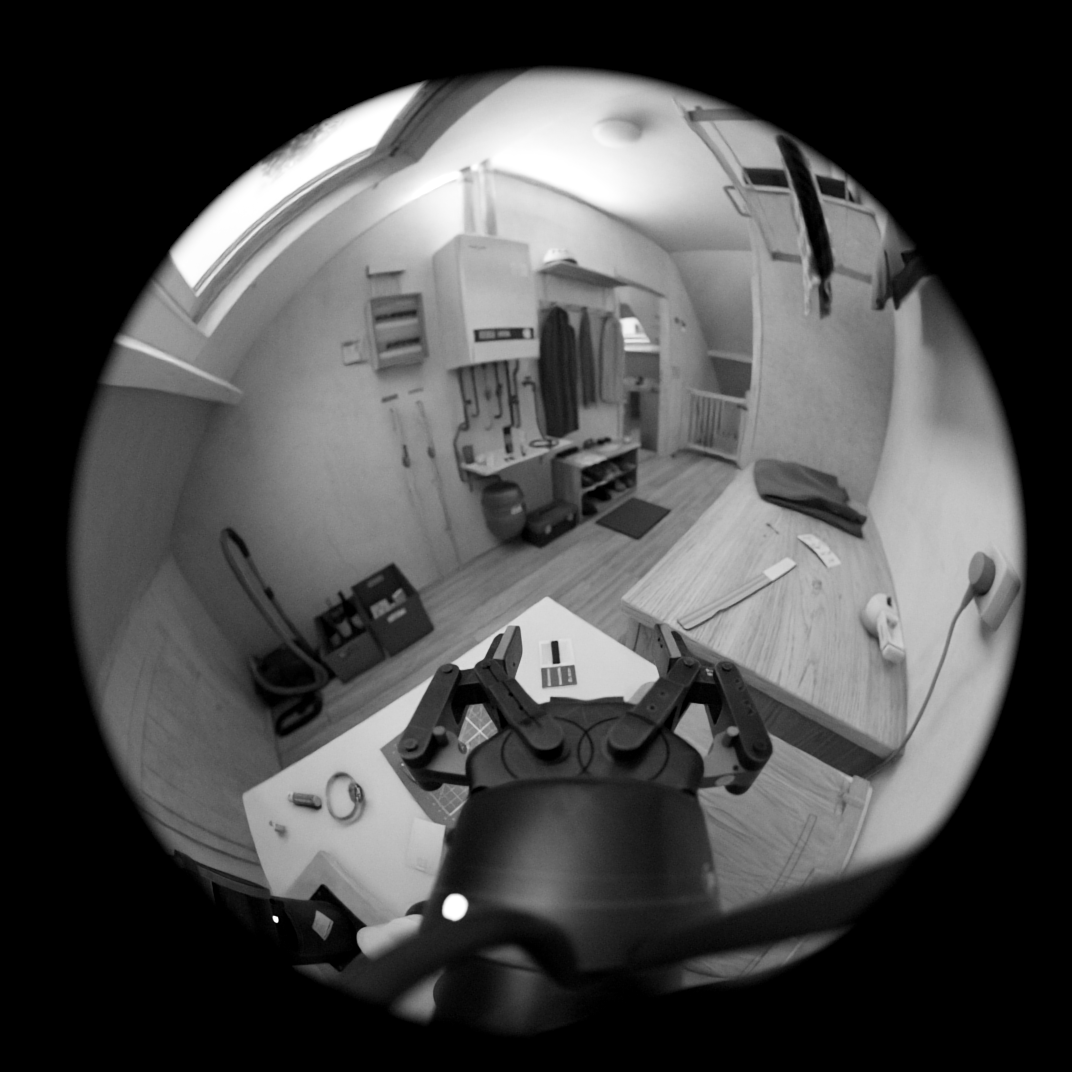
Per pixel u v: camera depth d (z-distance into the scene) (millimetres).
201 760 317
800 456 776
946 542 152
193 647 593
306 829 161
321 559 1291
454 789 236
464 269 918
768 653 299
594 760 84
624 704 108
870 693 199
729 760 77
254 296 354
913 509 284
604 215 1405
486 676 129
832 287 351
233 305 281
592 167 732
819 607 337
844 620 304
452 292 1027
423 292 1071
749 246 1354
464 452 1615
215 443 675
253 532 963
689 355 3165
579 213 1286
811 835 109
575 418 2092
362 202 379
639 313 3501
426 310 1139
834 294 363
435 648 1437
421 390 1344
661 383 3055
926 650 154
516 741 94
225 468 757
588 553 2004
